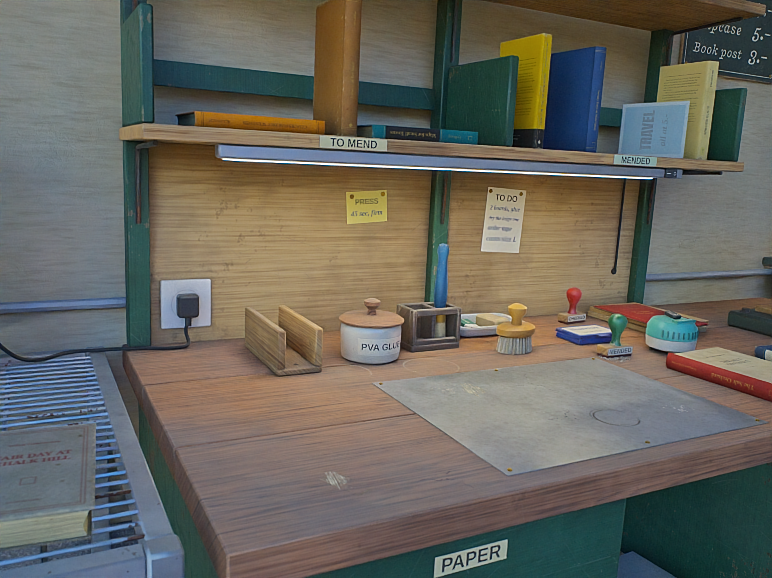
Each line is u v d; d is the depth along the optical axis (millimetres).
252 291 1235
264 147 966
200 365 1069
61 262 1130
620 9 1381
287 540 591
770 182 1918
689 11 1371
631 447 824
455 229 1409
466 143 1141
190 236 1168
